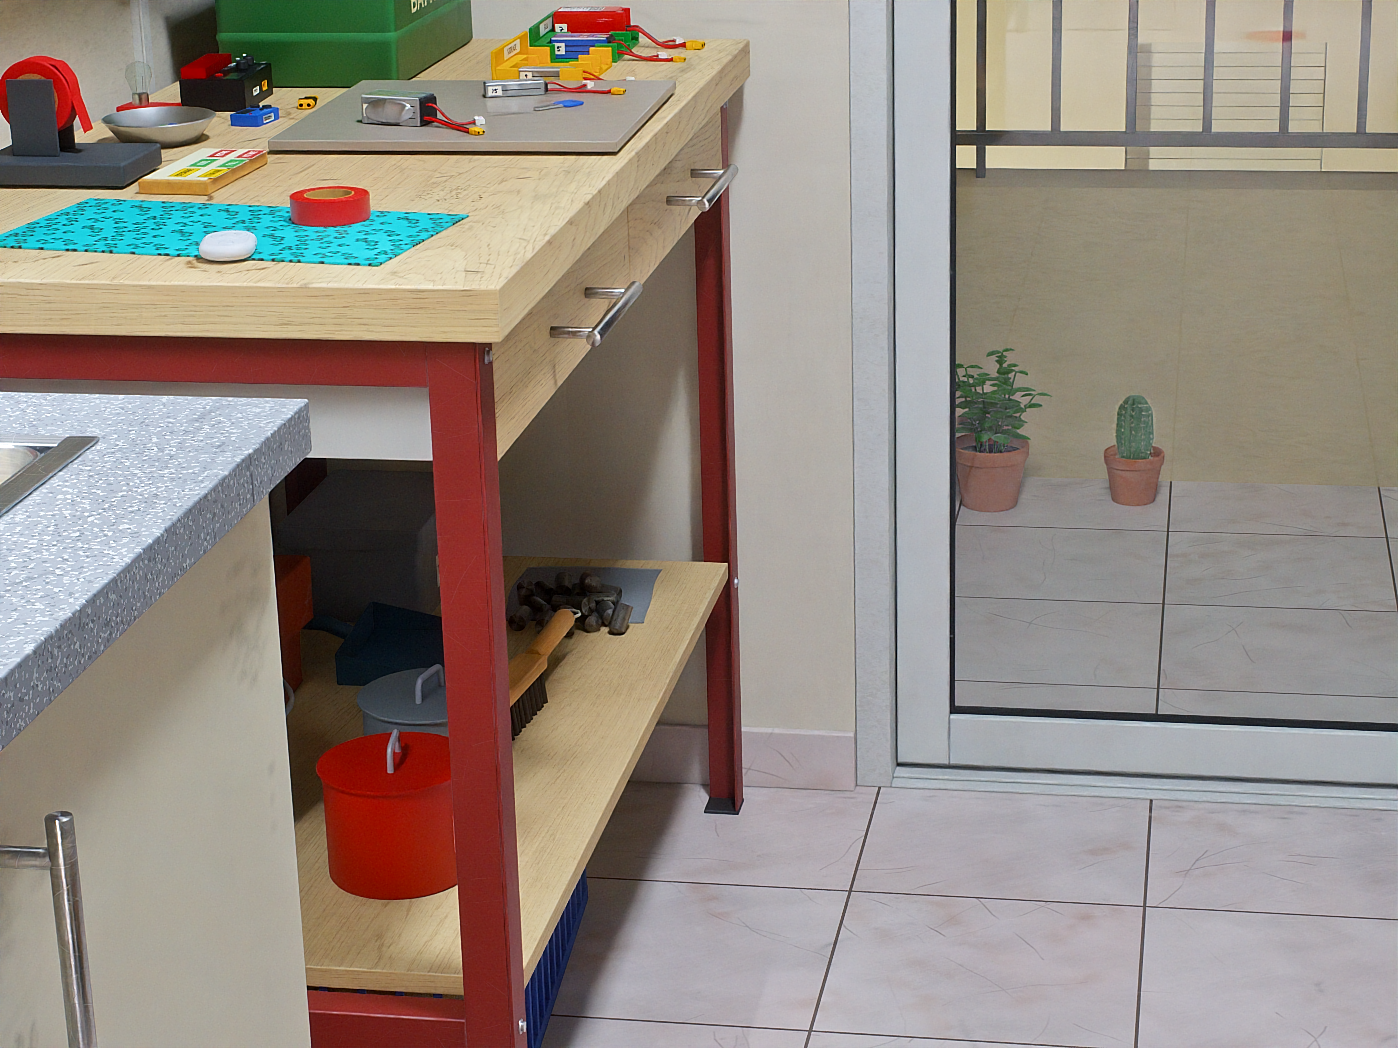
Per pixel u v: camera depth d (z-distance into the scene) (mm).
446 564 2046
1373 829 3115
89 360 2047
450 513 2033
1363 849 3067
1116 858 3062
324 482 3069
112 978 1355
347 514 2961
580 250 2203
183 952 1450
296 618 2730
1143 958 2840
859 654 3210
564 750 2613
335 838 2331
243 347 2023
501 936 2134
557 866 2377
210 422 1506
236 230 2137
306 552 2932
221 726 1496
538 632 2897
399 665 2825
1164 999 2757
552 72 2721
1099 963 2832
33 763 1255
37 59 2319
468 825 2110
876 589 3182
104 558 1298
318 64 2739
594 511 3207
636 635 2894
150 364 2039
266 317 1987
